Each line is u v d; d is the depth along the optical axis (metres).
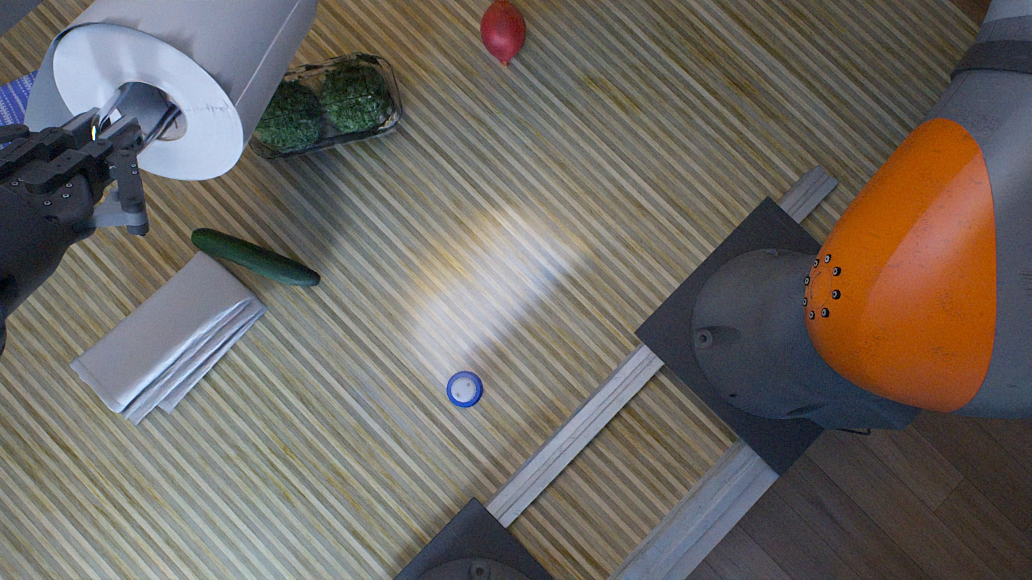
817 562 1.552
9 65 0.897
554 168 0.888
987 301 0.381
